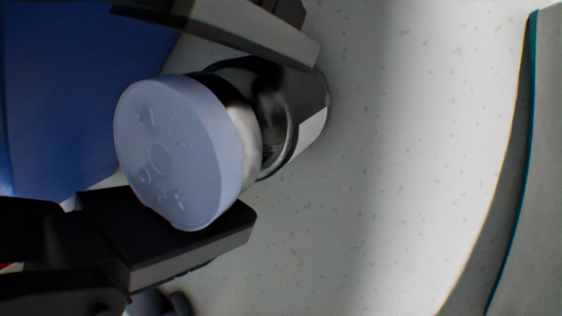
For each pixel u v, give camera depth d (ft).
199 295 0.520
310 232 0.345
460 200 0.248
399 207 0.282
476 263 0.253
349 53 0.257
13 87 0.179
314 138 0.265
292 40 0.168
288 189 0.339
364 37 0.246
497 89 0.199
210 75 0.177
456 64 0.214
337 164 0.300
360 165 0.289
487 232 0.239
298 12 0.183
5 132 0.214
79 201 0.167
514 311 0.169
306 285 0.378
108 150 0.420
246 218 0.228
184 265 0.176
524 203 0.189
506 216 0.223
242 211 0.236
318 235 0.341
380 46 0.242
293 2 0.174
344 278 0.344
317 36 0.266
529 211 0.173
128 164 0.189
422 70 0.231
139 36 0.278
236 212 0.231
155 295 0.572
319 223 0.334
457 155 0.238
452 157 0.241
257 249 0.397
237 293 0.458
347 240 0.324
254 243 0.395
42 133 0.258
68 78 0.238
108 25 0.229
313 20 0.262
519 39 0.173
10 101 0.186
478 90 0.210
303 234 0.351
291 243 0.364
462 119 0.226
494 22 0.181
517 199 0.213
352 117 0.277
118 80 0.310
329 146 0.298
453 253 0.266
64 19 0.179
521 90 0.186
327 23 0.257
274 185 0.346
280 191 0.345
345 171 0.298
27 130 0.231
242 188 0.180
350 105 0.274
